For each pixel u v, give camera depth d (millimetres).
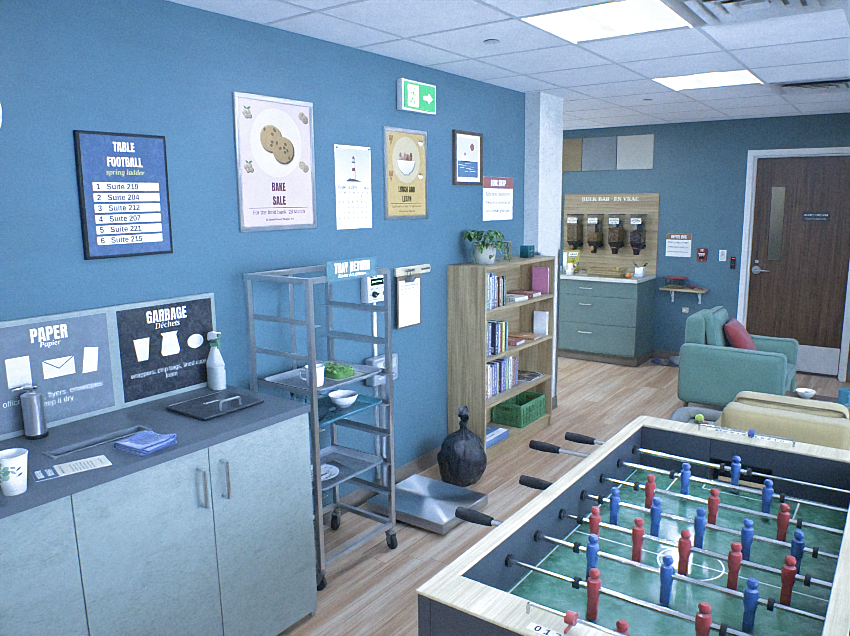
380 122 3673
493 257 4338
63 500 1862
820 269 6367
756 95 5035
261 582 2508
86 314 2419
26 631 1805
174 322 2721
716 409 5506
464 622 1315
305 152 3238
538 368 5159
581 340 7173
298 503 2630
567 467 4348
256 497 2450
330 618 2775
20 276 2244
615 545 1848
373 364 3691
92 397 2466
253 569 2470
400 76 3772
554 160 5172
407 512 3563
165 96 2616
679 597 1595
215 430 2317
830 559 1745
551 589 1641
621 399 5824
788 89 4660
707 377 5119
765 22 2954
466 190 4435
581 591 1630
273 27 3012
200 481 2241
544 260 4820
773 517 1813
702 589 1626
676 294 7099
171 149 2662
